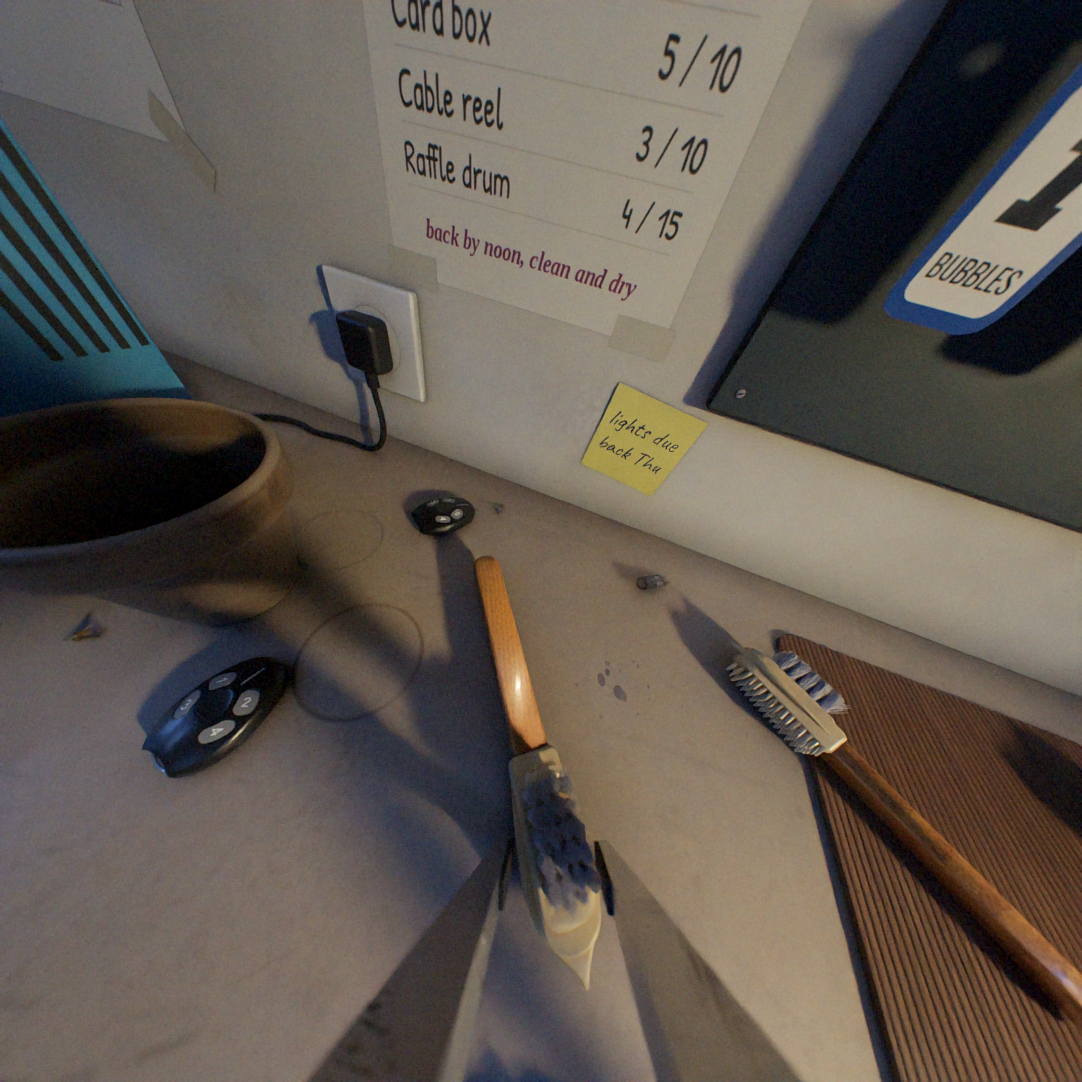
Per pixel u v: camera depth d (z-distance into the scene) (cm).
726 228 15.7
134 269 30.6
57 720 14.1
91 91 21.3
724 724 19.5
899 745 20.3
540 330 21.8
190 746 13.4
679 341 19.5
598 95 14.3
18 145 11.9
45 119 23.7
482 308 22.2
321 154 19.4
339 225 21.7
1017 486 17.7
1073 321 13.4
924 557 23.3
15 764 13.0
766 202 14.8
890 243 13.6
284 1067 9.8
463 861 13.5
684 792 16.7
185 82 19.3
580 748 17.2
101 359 15.6
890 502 21.6
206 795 13.4
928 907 15.0
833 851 16.1
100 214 27.7
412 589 21.9
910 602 26.2
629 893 9.7
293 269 25.0
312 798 13.9
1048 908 15.9
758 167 14.2
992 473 17.7
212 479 18.0
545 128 15.5
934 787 18.9
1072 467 16.4
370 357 24.5
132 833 12.3
